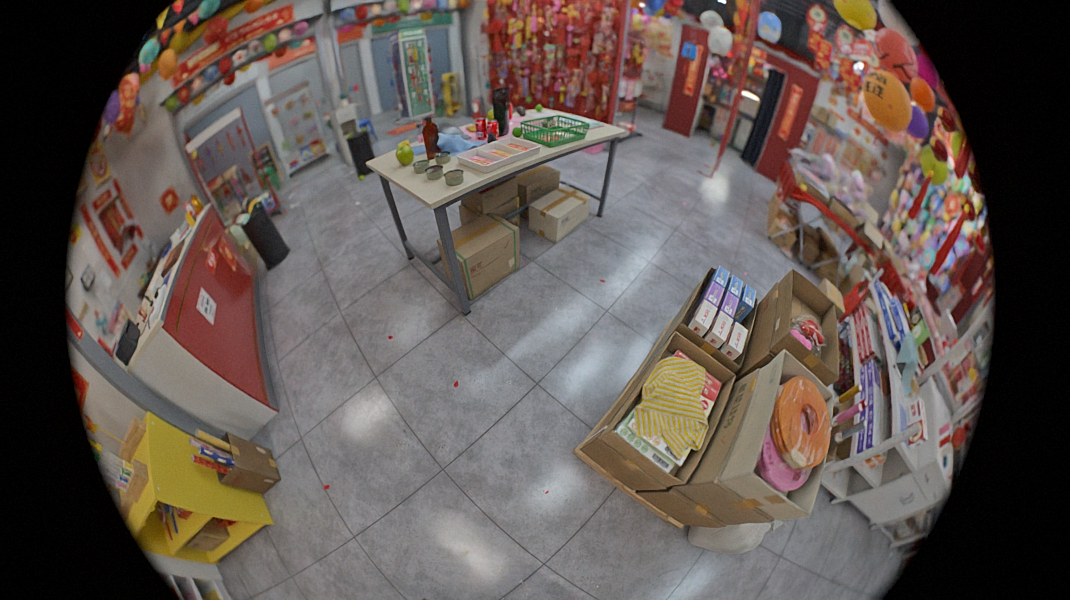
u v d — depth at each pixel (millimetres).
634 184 2598
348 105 2617
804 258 1974
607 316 1508
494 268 1549
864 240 1132
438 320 1472
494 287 1634
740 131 4479
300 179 3124
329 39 1792
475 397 1198
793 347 522
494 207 1753
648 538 755
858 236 1175
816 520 521
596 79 2548
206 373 562
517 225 2041
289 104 2537
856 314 940
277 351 1254
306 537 608
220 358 689
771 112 2762
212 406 603
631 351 1362
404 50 1773
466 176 1008
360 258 1809
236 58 836
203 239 823
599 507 873
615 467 773
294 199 2643
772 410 411
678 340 833
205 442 486
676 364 774
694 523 608
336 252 1865
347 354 1298
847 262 1647
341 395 1140
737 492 388
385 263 1769
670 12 2727
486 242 1412
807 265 1938
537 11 2122
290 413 1020
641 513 837
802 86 1897
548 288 1635
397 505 836
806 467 295
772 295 777
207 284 779
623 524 813
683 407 674
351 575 549
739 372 733
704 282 1085
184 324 478
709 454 545
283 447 886
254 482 610
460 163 1093
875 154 1838
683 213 2287
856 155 2376
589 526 820
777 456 362
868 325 764
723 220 2285
